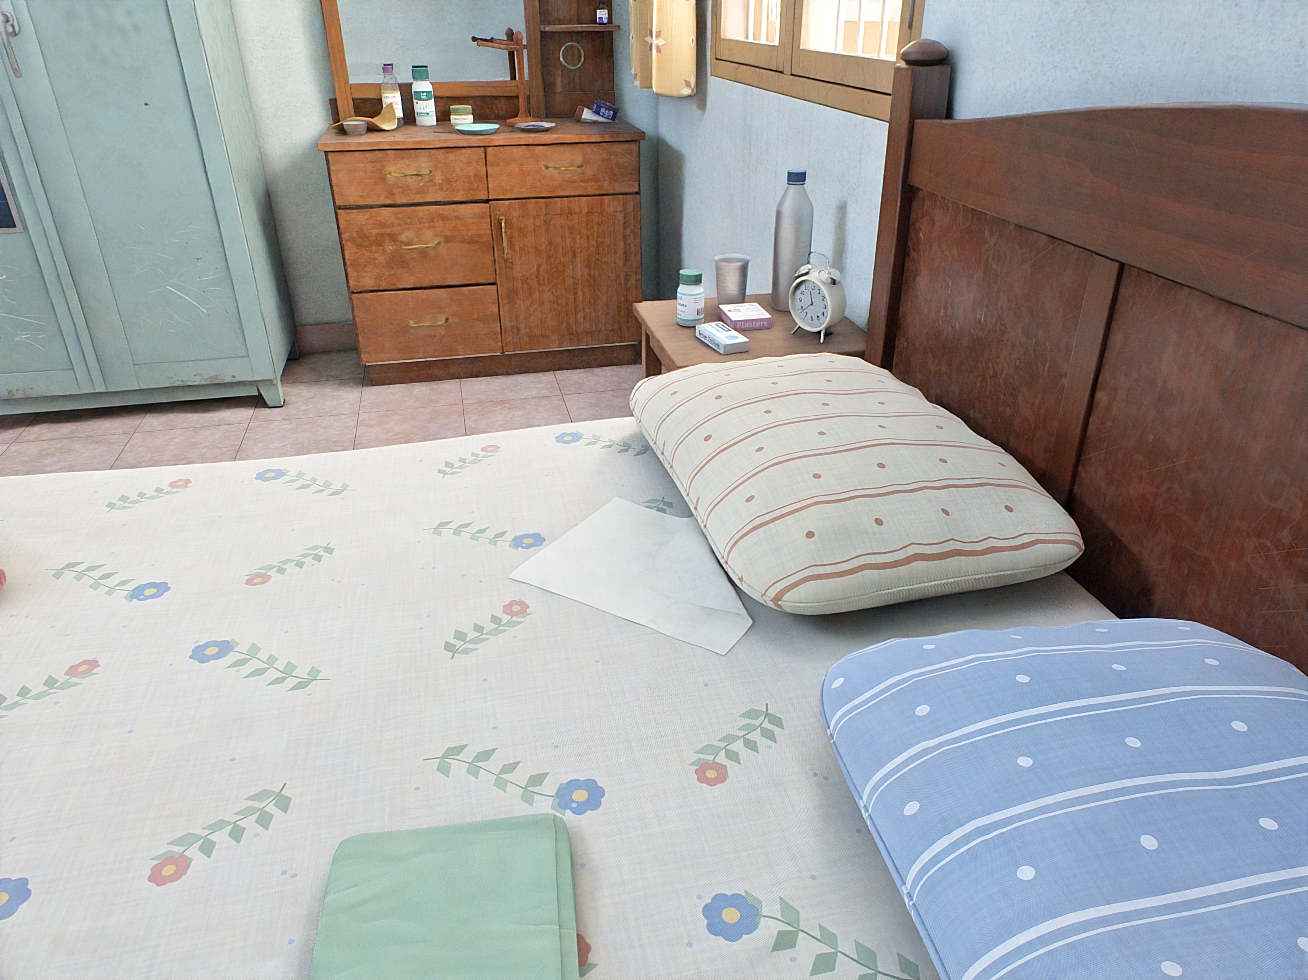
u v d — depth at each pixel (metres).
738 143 2.383
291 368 3.161
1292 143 0.785
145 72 2.382
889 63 1.575
